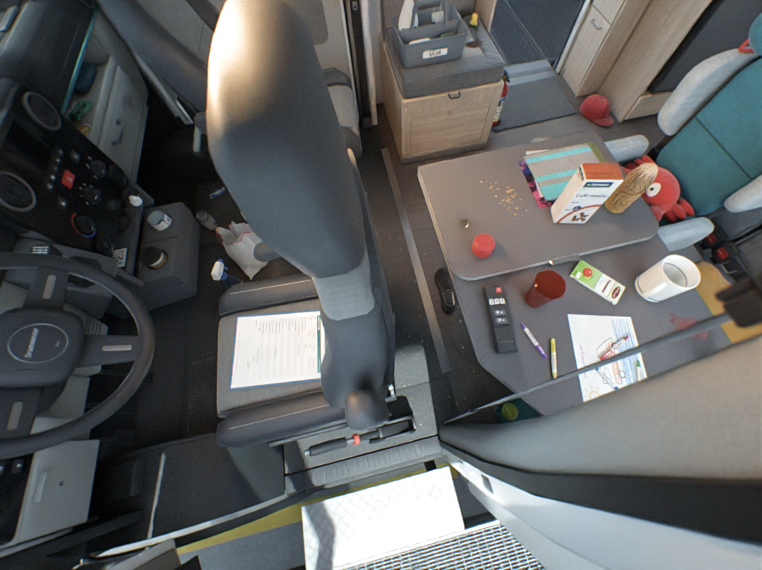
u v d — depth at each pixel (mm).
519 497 417
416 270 1583
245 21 261
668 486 164
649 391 187
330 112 289
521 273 763
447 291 1444
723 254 940
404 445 1254
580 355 678
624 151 995
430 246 1645
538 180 851
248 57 241
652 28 1664
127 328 1371
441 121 1673
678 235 851
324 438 1280
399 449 1248
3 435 513
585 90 2056
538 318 715
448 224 805
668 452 171
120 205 1075
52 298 638
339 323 416
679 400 161
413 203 1764
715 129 848
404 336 1446
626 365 666
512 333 685
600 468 235
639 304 722
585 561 429
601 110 1938
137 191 1194
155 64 954
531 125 1993
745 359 133
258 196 229
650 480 176
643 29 1712
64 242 848
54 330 604
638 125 1966
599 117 1963
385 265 1602
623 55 1858
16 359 552
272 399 900
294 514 1676
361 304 411
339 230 290
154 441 1251
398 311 1497
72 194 900
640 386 198
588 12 1852
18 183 754
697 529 161
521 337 698
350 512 1177
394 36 1457
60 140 898
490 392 1338
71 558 1139
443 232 795
